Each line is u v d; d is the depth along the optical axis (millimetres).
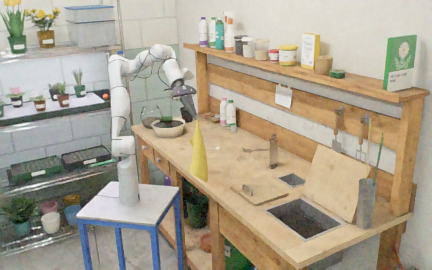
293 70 2081
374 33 1864
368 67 1929
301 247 1641
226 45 2712
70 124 3412
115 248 3189
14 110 2937
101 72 3418
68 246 3238
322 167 1946
